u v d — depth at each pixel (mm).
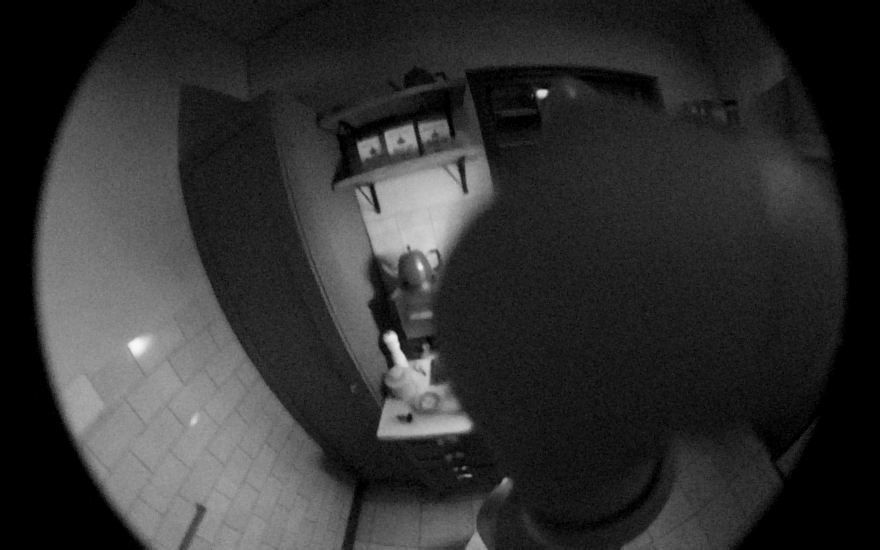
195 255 543
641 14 540
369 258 1013
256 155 474
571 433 51
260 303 624
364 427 815
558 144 58
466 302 69
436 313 85
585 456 54
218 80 553
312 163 638
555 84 288
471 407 82
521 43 736
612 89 854
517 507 143
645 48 642
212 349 543
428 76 670
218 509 256
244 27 516
